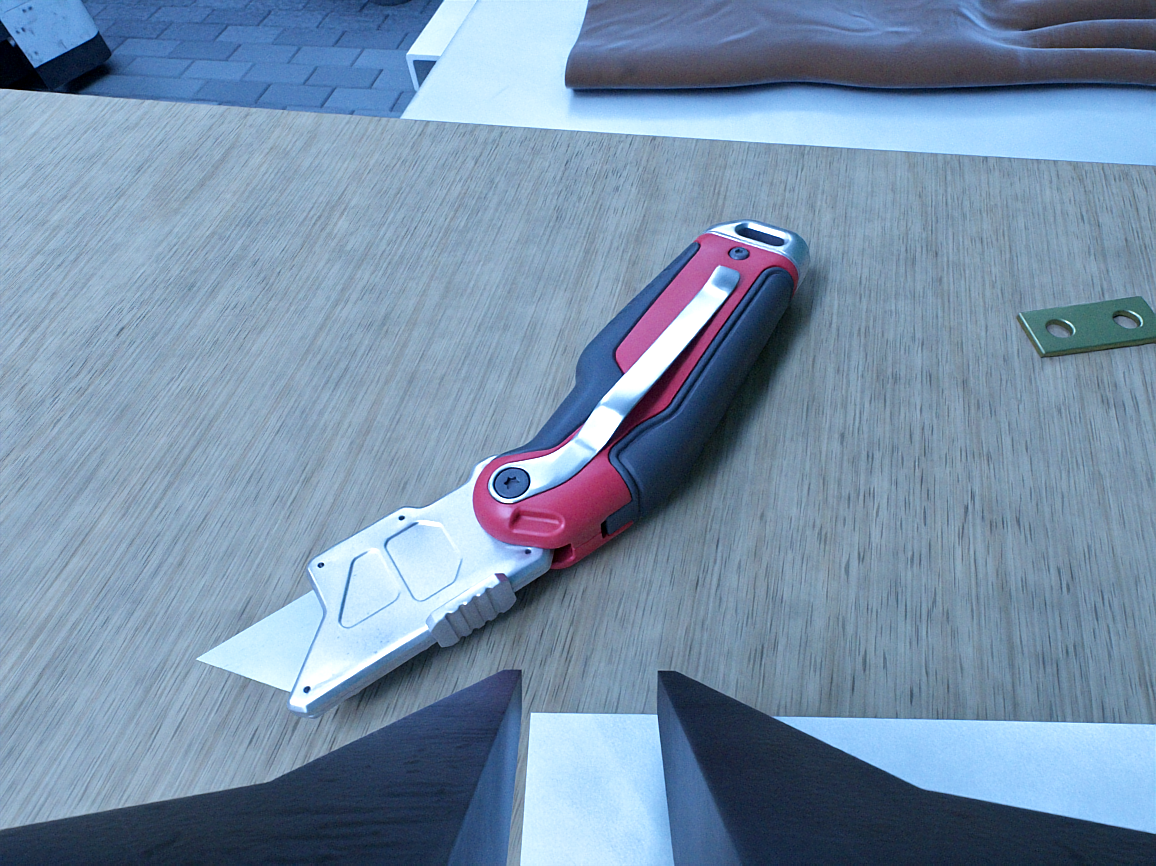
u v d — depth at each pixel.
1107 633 0.142
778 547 0.158
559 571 0.159
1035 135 0.322
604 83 0.361
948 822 0.053
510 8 0.433
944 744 0.133
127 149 0.272
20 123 0.289
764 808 0.055
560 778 0.135
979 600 0.147
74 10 2.036
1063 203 0.210
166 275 0.229
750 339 0.169
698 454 0.165
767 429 0.175
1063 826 0.053
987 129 0.327
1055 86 0.340
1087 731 0.132
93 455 0.190
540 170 0.242
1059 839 0.051
